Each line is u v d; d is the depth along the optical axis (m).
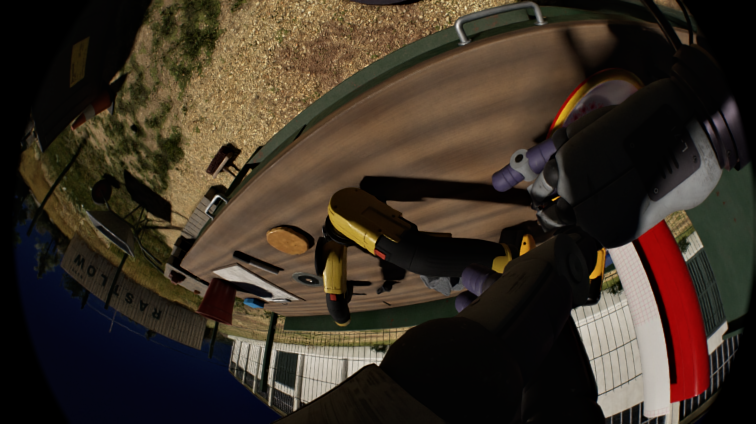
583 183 0.075
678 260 0.105
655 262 0.159
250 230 0.385
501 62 0.147
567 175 0.083
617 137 0.052
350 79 0.709
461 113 0.201
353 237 0.244
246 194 0.303
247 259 0.472
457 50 0.156
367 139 0.233
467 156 0.246
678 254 0.107
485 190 0.290
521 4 0.138
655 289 0.149
